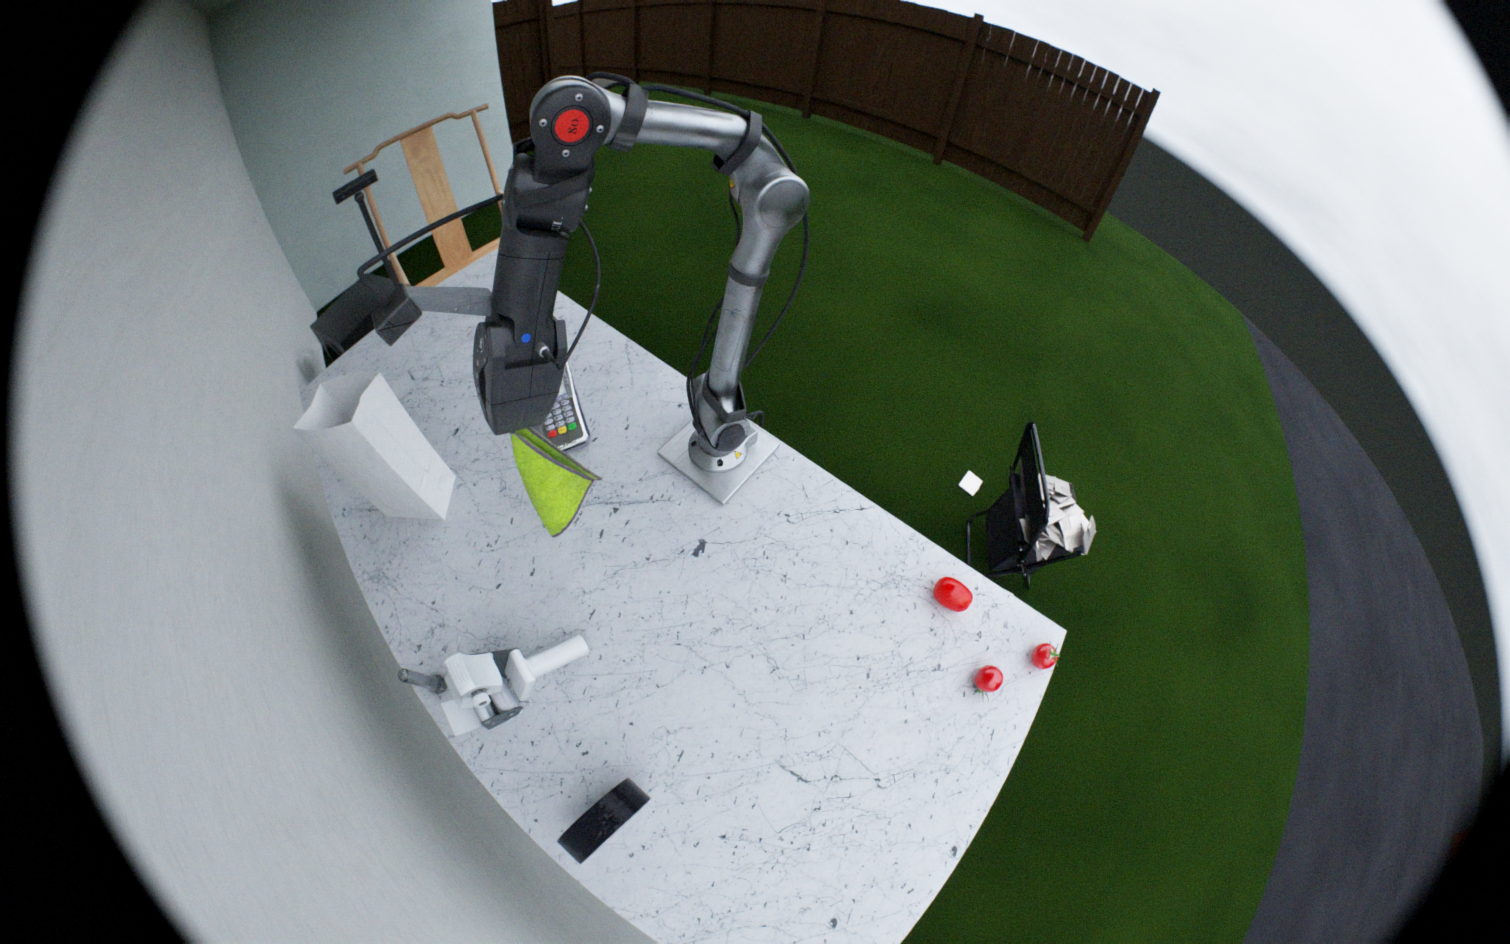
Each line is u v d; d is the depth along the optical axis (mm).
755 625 609
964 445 1864
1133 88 2443
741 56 4678
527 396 394
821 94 4500
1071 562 1571
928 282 2614
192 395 357
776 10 3928
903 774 495
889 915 362
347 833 234
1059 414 2072
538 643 542
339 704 447
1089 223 3630
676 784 461
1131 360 2525
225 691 187
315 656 469
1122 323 2816
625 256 2434
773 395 1901
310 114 1136
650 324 2087
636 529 673
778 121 4584
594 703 508
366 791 344
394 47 1342
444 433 721
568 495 537
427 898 256
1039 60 2830
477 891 357
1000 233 3328
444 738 717
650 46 5244
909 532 726
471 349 858
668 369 879
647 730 499
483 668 394
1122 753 1092
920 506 1659
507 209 280
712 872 391
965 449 1852
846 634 615
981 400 2045
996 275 2833
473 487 668
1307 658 1237
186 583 200
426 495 573
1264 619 1414
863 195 3335
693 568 649
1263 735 1022
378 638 776
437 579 561
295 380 1119
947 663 598
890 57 3727
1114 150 2989
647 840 406
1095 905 724
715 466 732
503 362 348
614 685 529
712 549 671
